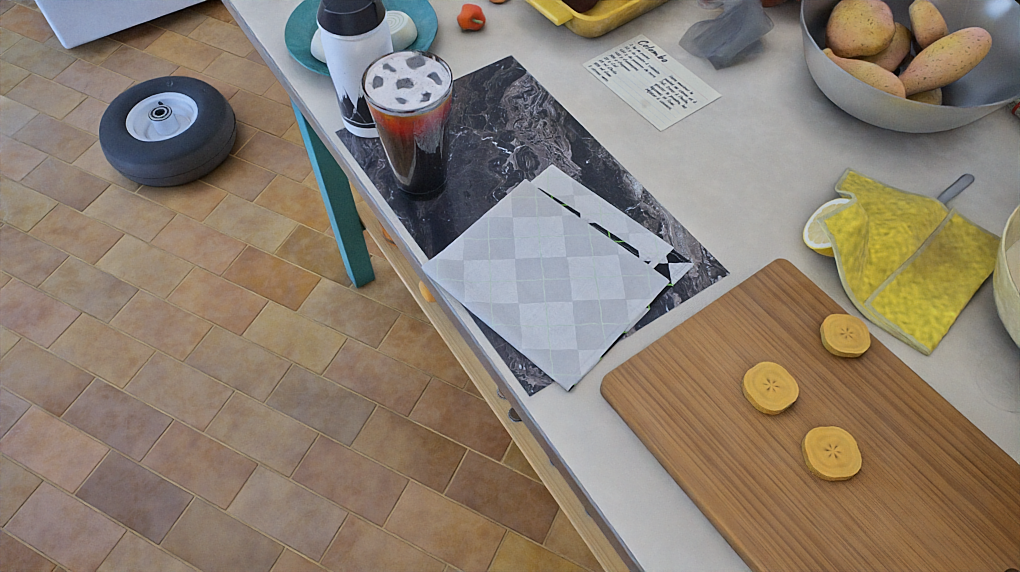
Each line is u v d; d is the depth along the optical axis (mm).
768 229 793
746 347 692
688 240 783
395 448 1467
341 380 1550
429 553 1357
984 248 772
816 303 719
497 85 916
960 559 586
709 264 766
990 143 865
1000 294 671
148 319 1631
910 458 632
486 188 823
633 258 764
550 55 949
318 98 903
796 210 807
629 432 664
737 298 722
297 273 1701
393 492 1418
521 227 786
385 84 704
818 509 608
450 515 1394
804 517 604
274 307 1650
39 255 1727
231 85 2056
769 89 915
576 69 934
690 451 635
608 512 624
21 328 1617
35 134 1946
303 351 1588
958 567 583
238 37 2168
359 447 1468
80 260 1721
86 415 1504
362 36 741
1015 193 822
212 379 1551
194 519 1388
